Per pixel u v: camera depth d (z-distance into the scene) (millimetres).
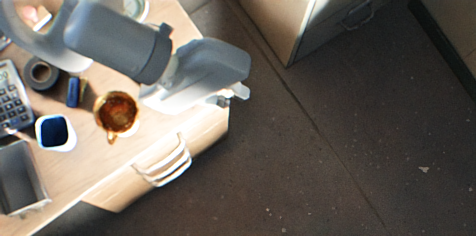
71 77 1400
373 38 2307
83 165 1403
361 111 2292
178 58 973
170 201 2151
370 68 2302
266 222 2215
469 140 2372
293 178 2238
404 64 2328
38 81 1367
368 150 2294
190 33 1457
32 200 1343
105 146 1414
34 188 1345
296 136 2243
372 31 2307
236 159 2199
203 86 979
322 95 2265
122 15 886
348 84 2285
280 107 2234
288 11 1809
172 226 2150
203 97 1010
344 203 2272
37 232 2058
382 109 2308
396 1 2328
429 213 2334
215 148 2185
